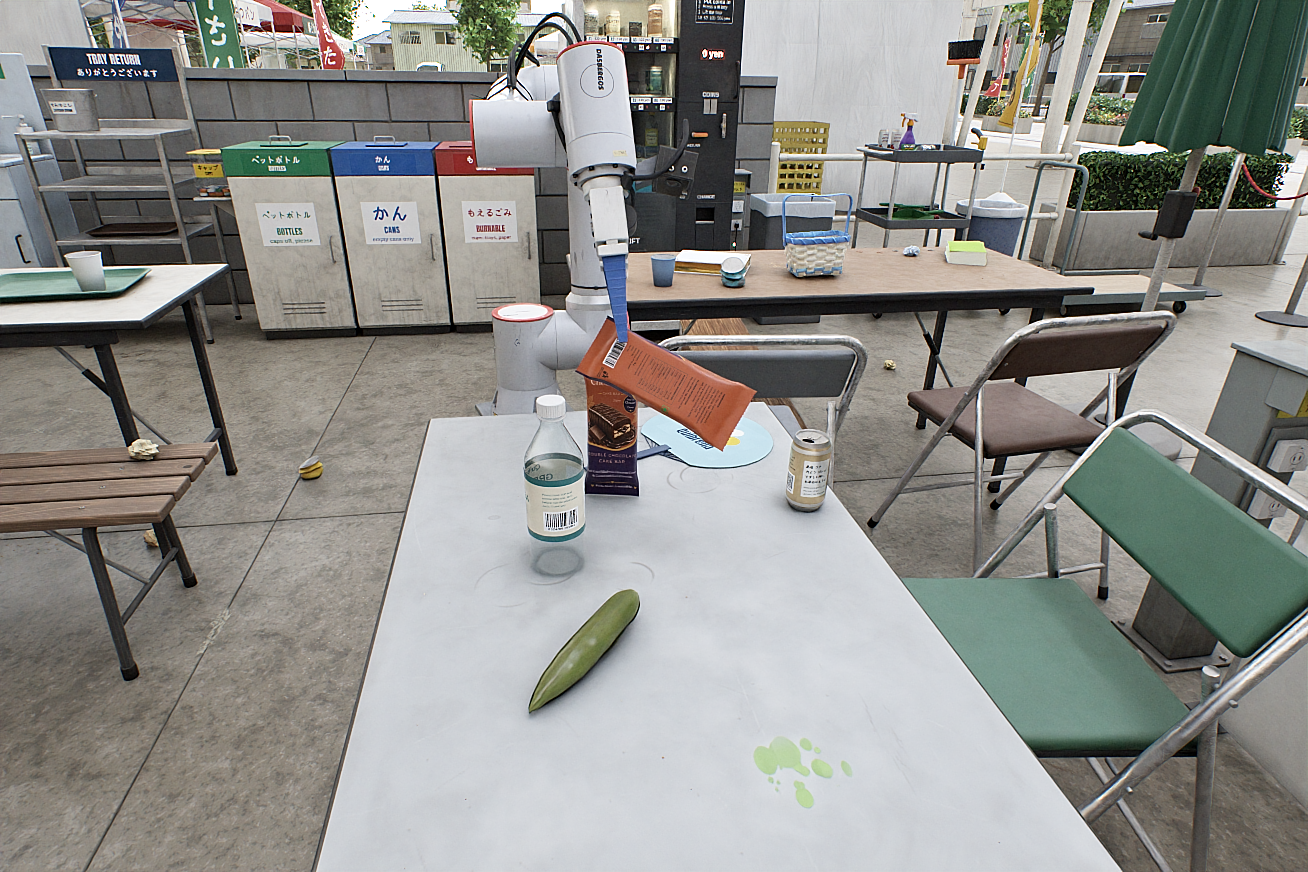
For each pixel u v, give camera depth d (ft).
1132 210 17.492
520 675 2.352
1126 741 3.224
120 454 5.669
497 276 12.428
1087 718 3.307
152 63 11.545
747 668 2.393
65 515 4.878
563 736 2.136
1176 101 7.405
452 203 11.818
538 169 14.095
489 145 2.966
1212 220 17.815
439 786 1.980
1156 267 8.350
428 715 2.199
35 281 6.645
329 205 11.549
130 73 11.556
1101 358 5.743
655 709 2.232
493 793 1.962
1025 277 7.323
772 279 7.116
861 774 2.031
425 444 3.823
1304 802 4.552
